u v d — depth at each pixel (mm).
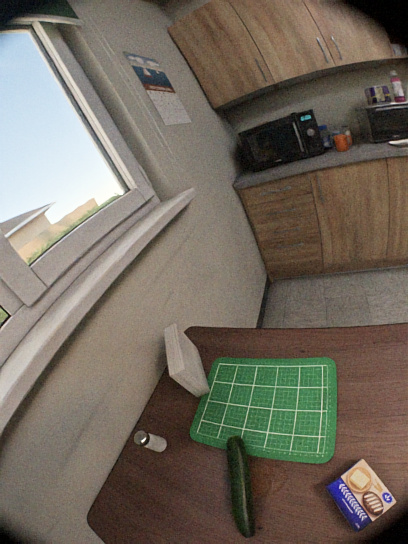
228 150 1245
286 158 1059
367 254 1114
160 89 668
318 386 331
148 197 663
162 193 721
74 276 457
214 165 1018
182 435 380
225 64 860
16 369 244
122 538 201
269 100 1141
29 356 256
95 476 330
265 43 678
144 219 616
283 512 182
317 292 1366
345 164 843
